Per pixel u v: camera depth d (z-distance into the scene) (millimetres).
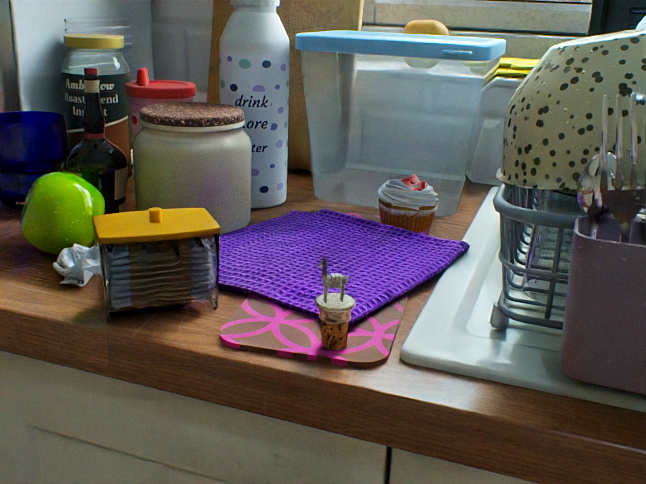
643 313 406
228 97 791
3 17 796
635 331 410
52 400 588
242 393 491
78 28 913
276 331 519
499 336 532
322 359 486
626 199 374
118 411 565
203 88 1105
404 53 752
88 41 844
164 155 691
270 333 516
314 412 474
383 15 1175
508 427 427
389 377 470
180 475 571
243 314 545
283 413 483
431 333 517
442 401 444
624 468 409
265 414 489
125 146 903
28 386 593
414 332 518
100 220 536
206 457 547
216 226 532
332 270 613
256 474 534
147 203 719
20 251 667
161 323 533
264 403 487
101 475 603
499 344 504
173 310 556
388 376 471
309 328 526
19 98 839
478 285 622
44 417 598
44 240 625
